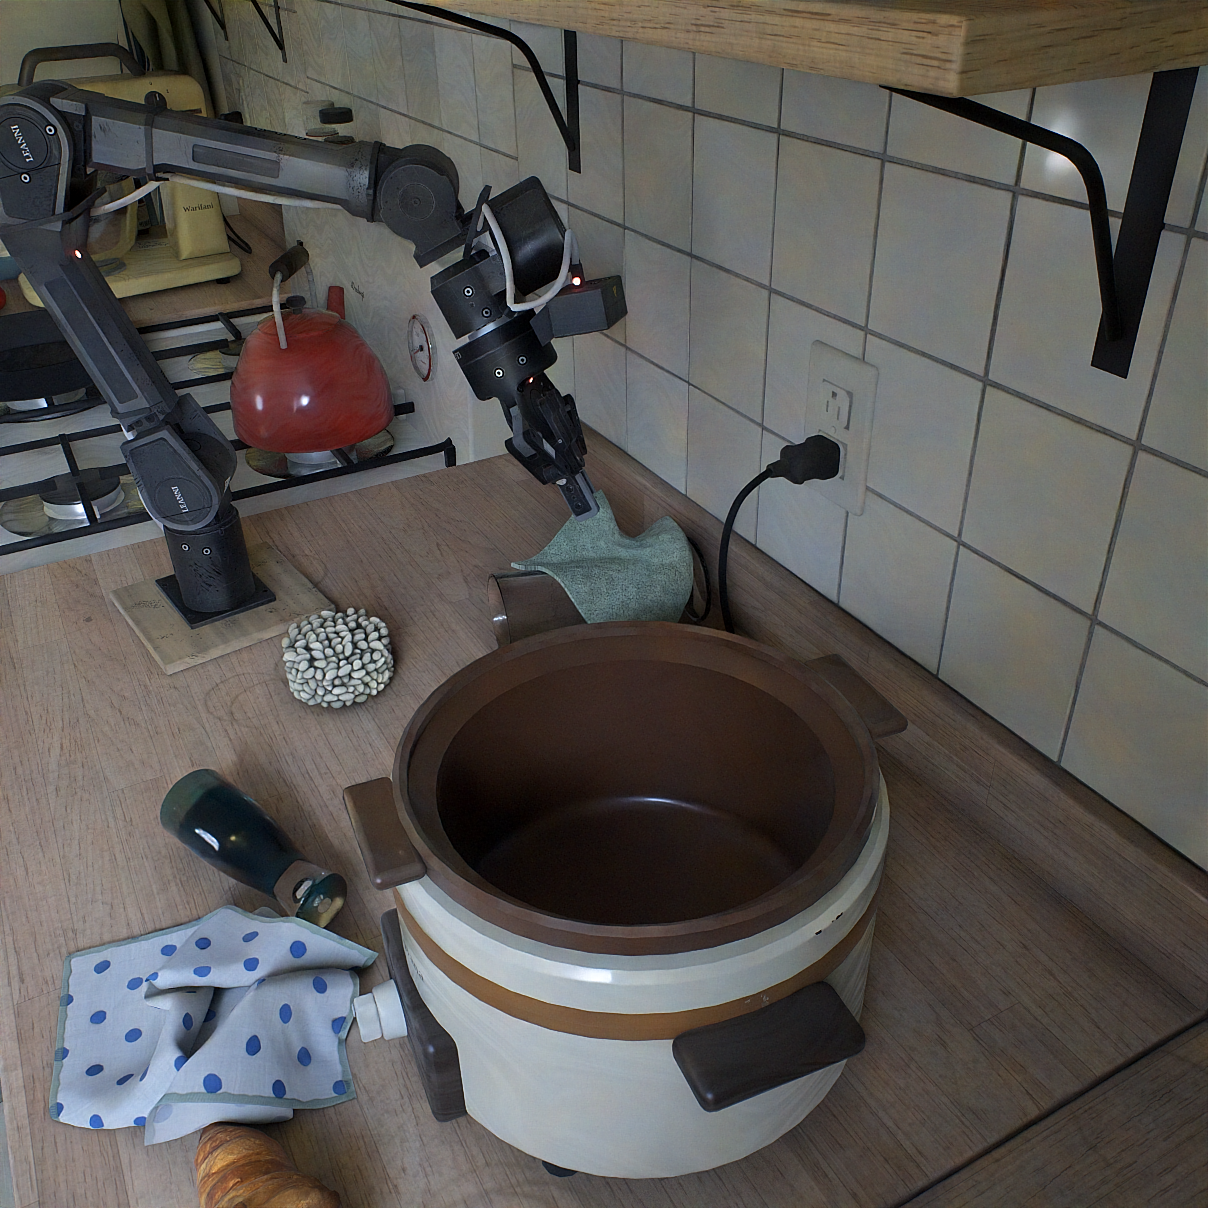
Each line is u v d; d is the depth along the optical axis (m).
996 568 0.728
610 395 1.140
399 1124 0.612
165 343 1.785
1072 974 0.684
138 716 0.923
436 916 0.513
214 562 1.003
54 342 1.675
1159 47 0.401
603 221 1.055
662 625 0.671
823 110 0.753
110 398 0.923
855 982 0.563
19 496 1.279
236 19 2.023
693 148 0.899
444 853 0.533
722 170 0.871
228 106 2.261
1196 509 0.589
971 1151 0.591
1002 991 0.675
